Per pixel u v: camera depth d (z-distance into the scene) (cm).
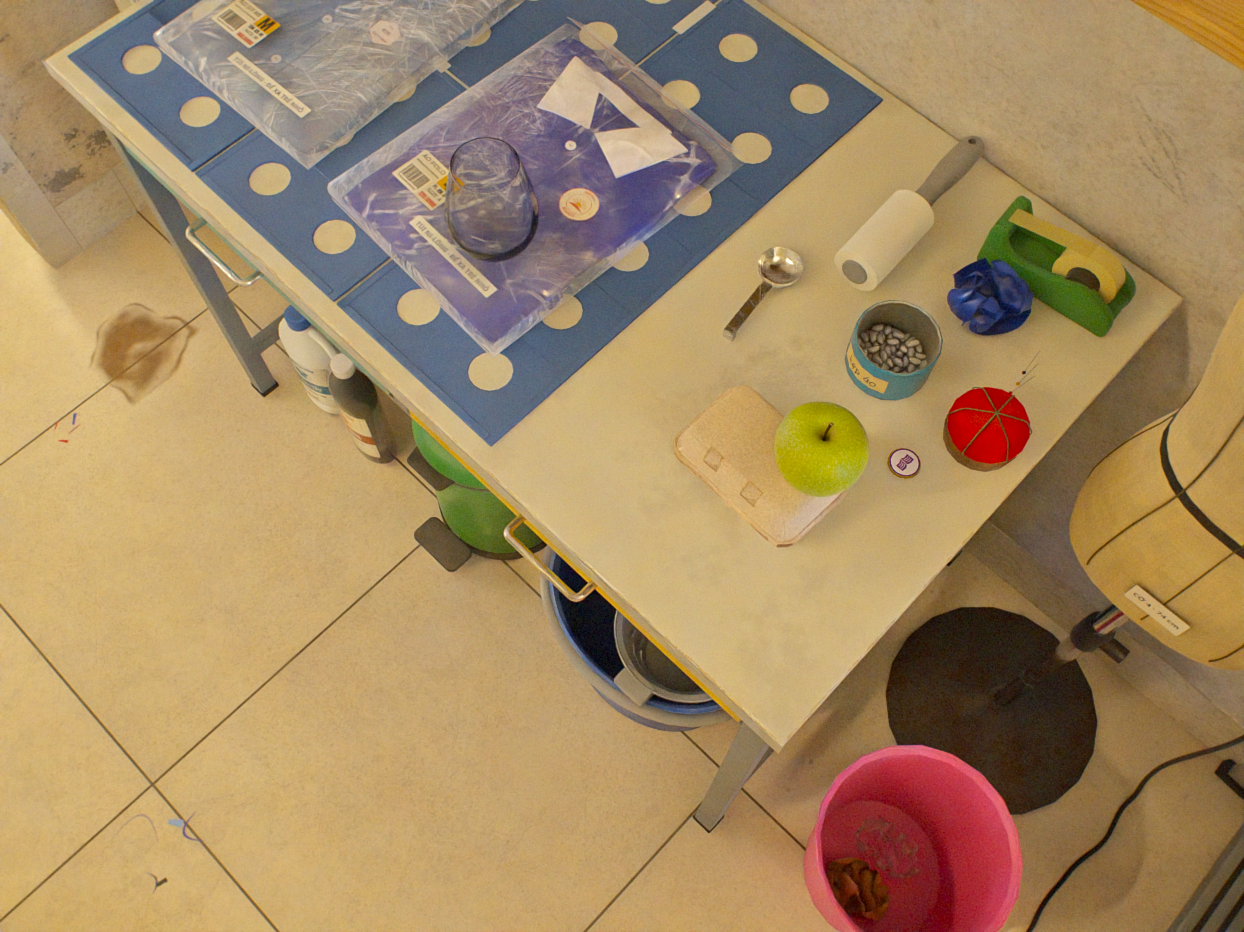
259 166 122.5
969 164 120.1
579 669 155.3
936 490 108.3
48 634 178.7
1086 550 115.2
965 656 177.3
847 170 123.7
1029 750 171.5
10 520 186.4
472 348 113.4
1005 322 115.7
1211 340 119.5
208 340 200.9
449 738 173.1
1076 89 110.4
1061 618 179.9
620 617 153.8
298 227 119.0
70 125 188.7
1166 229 114.0
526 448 109.3
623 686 149.8
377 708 174.8
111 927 161.5
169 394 196.4
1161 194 111.5
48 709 173.9
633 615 104.0
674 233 119.5
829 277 118.0
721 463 101.6
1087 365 114.2
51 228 199.3
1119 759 173.6
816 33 131.1
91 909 162.4
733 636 102.1
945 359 114.2
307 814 168.2
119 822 167.3
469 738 173.2
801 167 123.2
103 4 178.6
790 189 122.5
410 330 114.2
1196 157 105.9
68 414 194.5
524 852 166.6
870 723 175.2
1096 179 116.1
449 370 112.4
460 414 110.3
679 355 113.8
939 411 111.8
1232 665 111.3
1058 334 115.6
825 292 117.2
